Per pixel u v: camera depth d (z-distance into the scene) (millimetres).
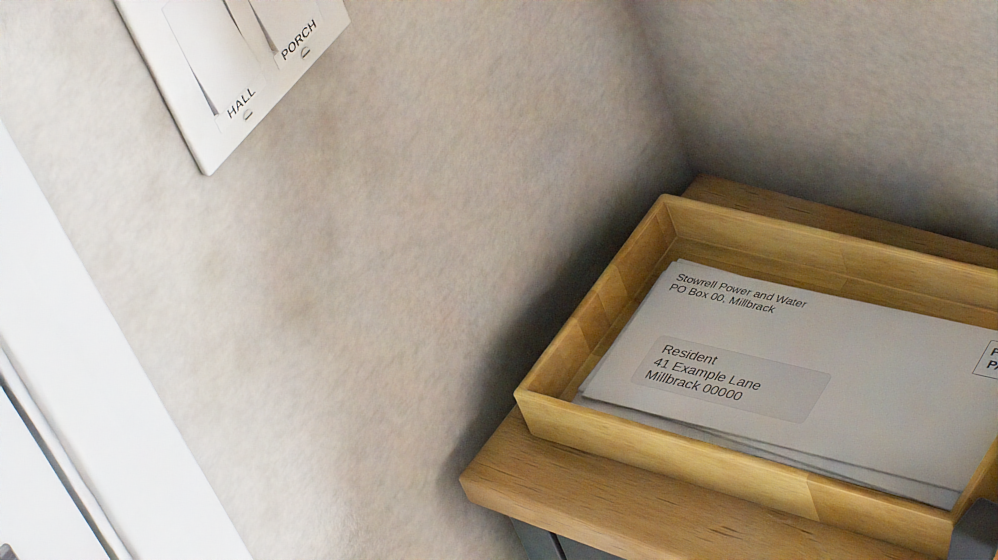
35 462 1218
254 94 1263
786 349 1407
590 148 1495
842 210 1486
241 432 1322
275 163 1296
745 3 1433
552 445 1428
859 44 1399
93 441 1225
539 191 1467
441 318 1426
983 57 1344
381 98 1346
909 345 1381
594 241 1519
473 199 1423
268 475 1345
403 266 1391
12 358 1184
